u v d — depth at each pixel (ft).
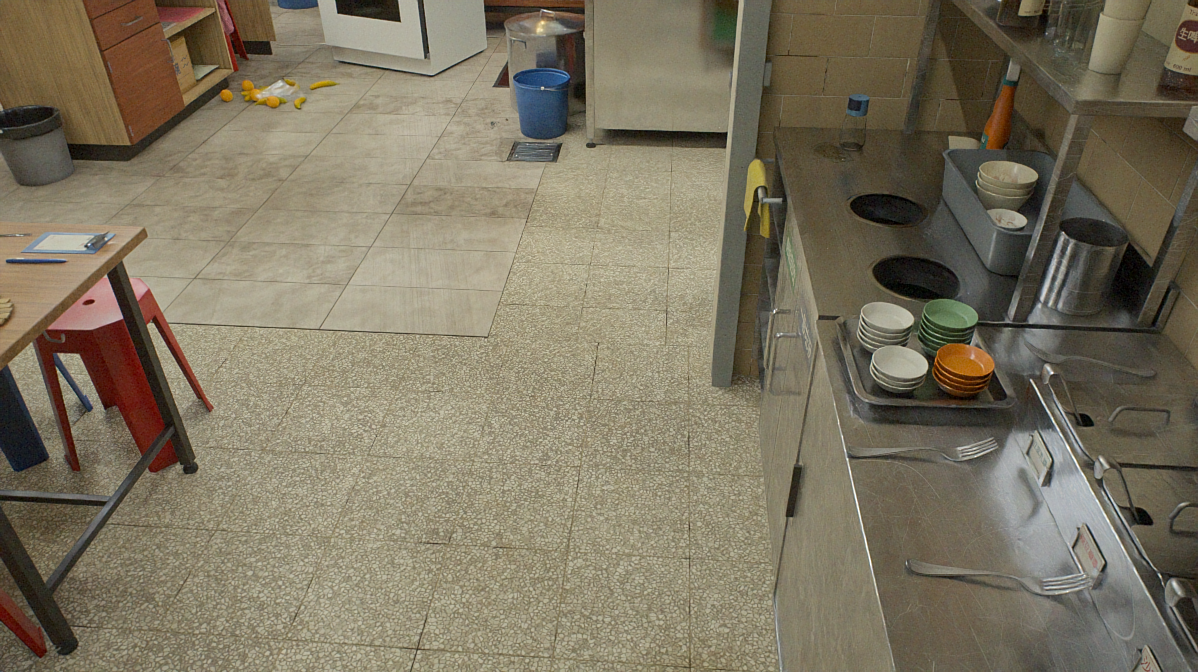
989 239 5.283
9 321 5.533
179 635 6.397
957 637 3.152
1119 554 3.113
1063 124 6.166
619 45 13.233
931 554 3.477
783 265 6.737
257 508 7.466
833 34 7.008
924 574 3.385
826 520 4.493
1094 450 3.486
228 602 6.644
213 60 16.448
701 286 10.550
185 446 7.659
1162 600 2.905
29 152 12.639
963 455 3.943
